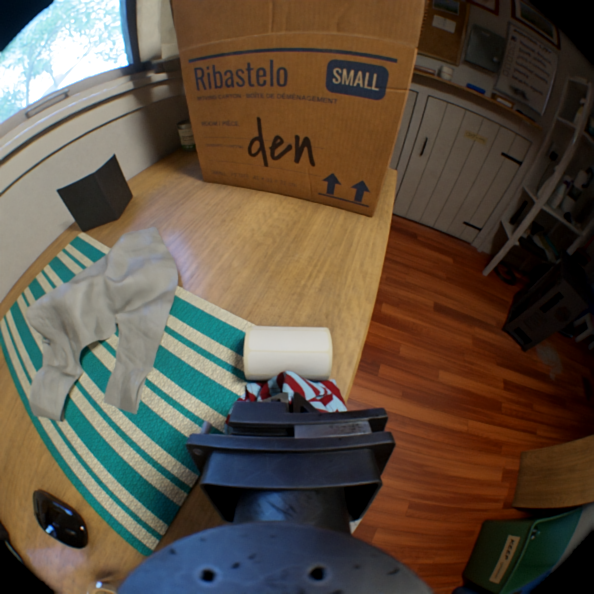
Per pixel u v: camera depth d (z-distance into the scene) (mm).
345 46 203
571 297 651
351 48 203
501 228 1311
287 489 78
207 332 274
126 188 446
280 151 382
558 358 955
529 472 551
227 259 349
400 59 193
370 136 304
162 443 194
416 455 756
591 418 644
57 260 350
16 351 226
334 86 258
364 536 573
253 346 206
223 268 338
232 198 454
